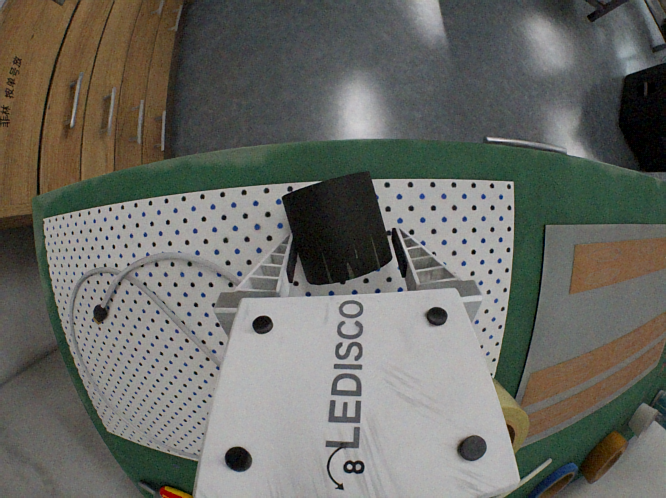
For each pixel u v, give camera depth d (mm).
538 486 234
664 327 198
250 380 63
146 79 665
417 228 179
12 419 273
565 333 192
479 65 881
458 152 173
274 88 907
